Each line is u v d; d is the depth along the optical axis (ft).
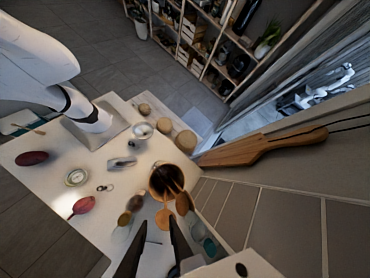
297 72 2.554
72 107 1.176
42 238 2.950
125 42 6.532
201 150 5.544
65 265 2.913
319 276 0.384
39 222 3.031
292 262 0.455
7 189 3.058
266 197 0.744
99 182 1.573
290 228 0.535
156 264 1.457
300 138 0.779
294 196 0.616
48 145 1.537
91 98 4.704
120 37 6.546
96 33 6.066
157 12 6.037
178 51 6.813
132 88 5.545
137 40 6.930
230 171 1.395
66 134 1.651
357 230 0.388
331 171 0.579
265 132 1.317
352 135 0.617
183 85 6.814
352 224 0.405
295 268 0.438
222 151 1.901
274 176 0.833
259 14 4.624
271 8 4.328
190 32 5.580
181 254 0.233
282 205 0.633
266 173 0.914
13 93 0.791
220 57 5.829
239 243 0.675
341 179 0.527
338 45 1.933
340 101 0.794
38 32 0.763
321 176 0.599
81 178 1.504
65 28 5.537
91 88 4.861
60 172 1.477
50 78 0.882
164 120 2.446
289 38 4.581
